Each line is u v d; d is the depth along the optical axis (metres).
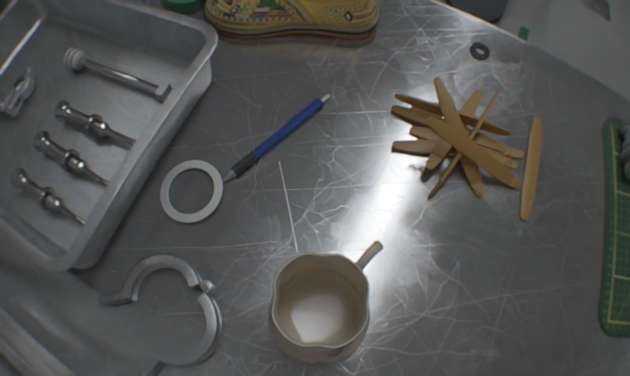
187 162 0.441
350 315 0.378
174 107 0.399
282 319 0.375
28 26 0.517
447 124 0.411
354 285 0.346
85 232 0.349
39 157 0.446
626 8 1.757
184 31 0.445
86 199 0.427
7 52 0.498
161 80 0.483
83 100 0.474
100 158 0.445
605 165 0.444
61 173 0.438
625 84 1.545
